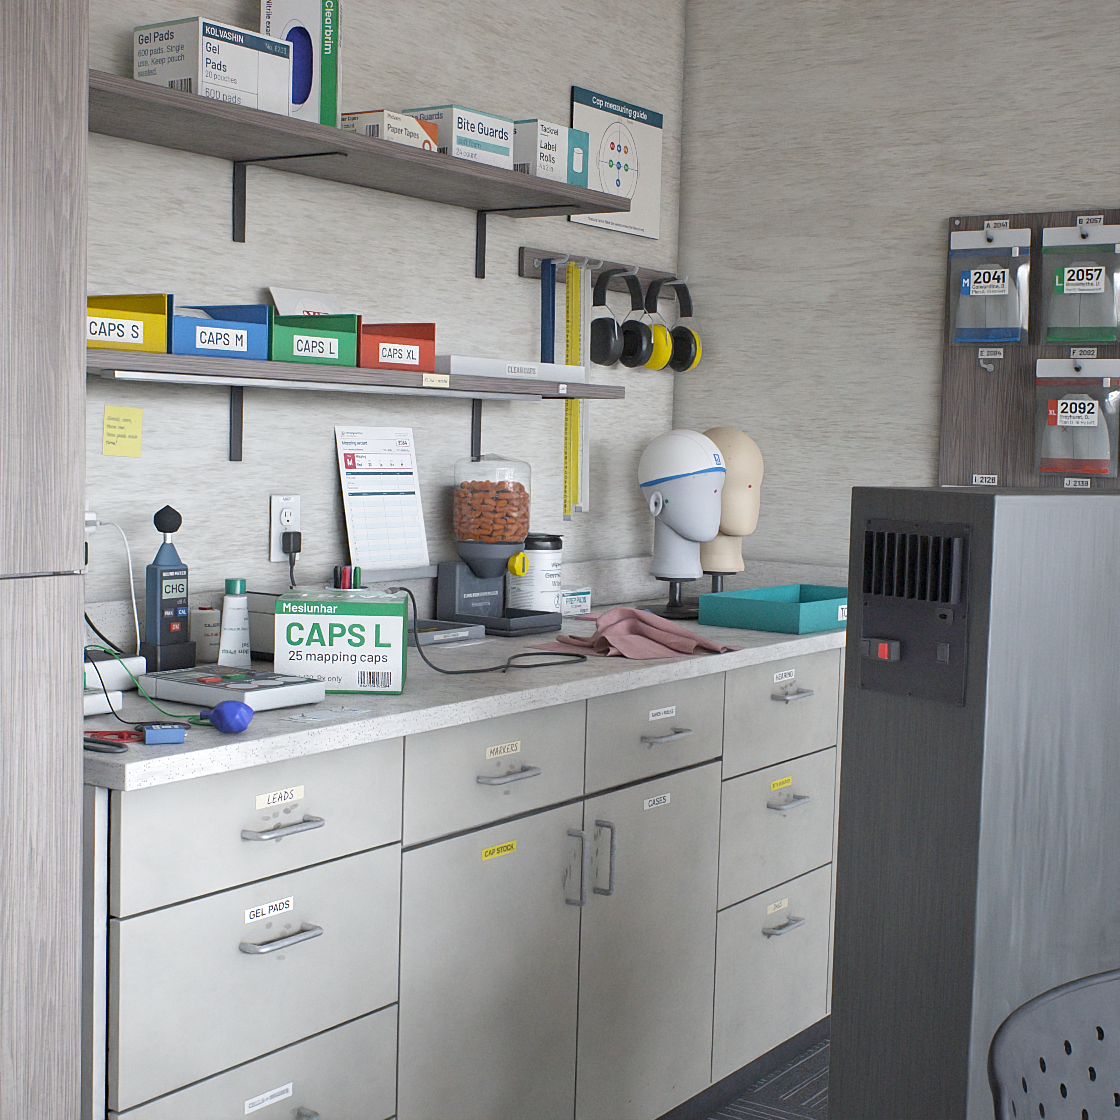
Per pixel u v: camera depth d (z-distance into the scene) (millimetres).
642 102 3836
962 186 3609
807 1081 3443
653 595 3972
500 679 2626
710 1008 3123
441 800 2424
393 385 2773
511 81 3432
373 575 3089
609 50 3714
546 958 2670
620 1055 2872
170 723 2125
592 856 2761
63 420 1821
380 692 2444
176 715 2209
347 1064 2291
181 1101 2044
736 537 3780
